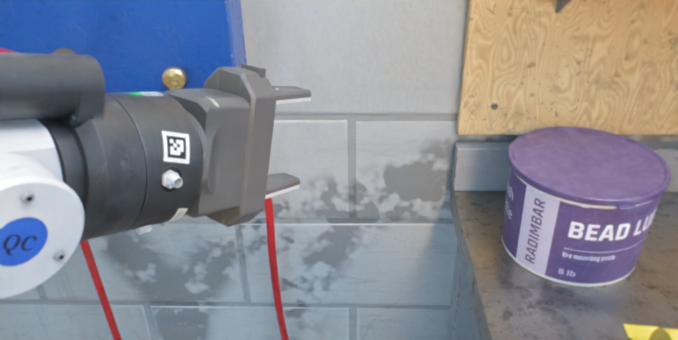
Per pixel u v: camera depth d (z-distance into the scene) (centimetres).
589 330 68.7
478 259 80.4
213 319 117.0
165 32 77.3
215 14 75.8
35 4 76.1
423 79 88.8
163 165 34.4
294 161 97.3
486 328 70.2
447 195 99.5
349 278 109.9
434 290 110.6
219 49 78.2
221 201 41.6
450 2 82.7
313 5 83.7
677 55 83.0
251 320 116.7
